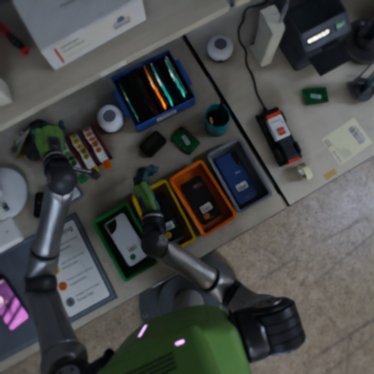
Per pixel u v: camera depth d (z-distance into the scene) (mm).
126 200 1172
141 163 1192
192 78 1240
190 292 1727
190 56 1254
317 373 1929
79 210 1166
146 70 1168
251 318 750
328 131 1211
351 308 1984
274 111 1207
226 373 685
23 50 736
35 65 754
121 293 1125
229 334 697
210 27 1272
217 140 1205
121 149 1199
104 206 1169
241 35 1267
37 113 1219
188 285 1866
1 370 1086
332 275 2013
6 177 1158
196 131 1210
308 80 1241
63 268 1134
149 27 769
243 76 1242
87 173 974
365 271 2017
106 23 710
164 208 1146
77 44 717
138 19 755
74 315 1111
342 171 1189
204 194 1164
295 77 1242
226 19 1277
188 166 1191
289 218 2064
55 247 962
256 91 1227
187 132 1200
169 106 1175
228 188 1176
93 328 1964
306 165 1139
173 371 506
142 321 1929
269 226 2057
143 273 1135
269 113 1206
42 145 941
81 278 1129
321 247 2038
